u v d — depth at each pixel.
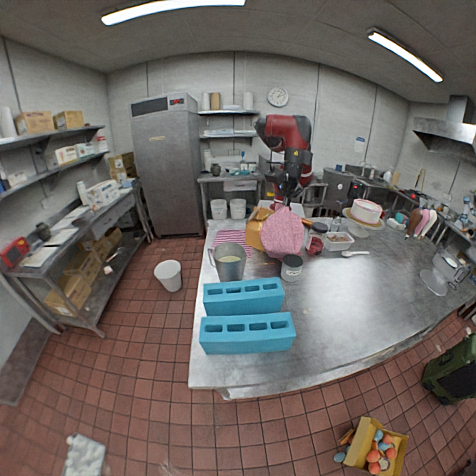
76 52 0.581
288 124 0.490
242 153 2.403
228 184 2.134
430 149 1.849
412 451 0.418
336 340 0.474
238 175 2.143
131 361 1.051
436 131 1.283
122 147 2.086
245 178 2.080
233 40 1.216
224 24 0.881
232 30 1.001
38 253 0.722
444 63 0.549
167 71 1.544
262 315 0.445
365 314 0.545
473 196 1.282
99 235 1.244
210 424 0.778
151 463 0.479
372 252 0.861
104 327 1.241
